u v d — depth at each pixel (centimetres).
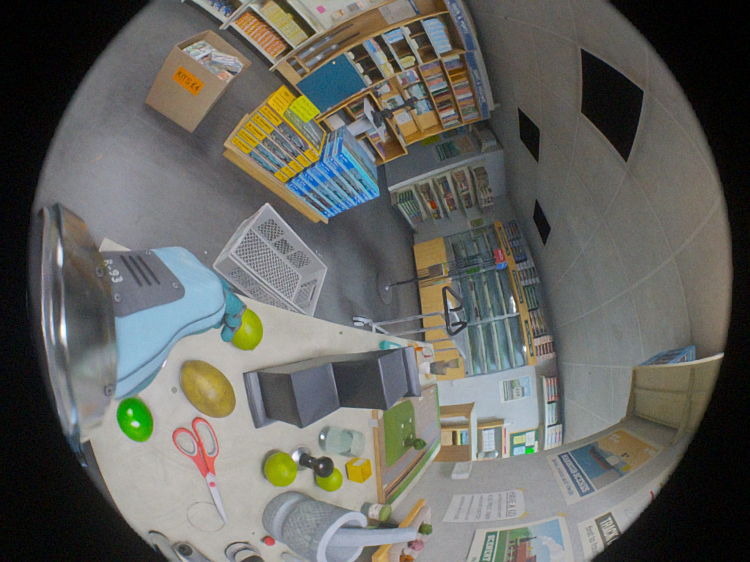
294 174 136.1
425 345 127.5
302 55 150.0
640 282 73.1
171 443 14.5
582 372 177.5
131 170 50.4
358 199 166.4
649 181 44.9
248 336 29.3
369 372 33.0
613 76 30.3
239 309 12.7
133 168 51.3
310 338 48.5
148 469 8.2
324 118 225.8
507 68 148.0
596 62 35.0
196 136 87.7
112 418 7.4
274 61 145.9
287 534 15.6
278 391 28.9
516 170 301.8
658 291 53.2
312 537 15.2
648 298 64.3
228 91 107.8
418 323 388.8
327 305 178.9
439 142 400.0
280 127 100.9
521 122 198.2
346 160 129.7
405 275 384.5
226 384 22.8
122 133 38.4
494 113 277.3
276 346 39.3
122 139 39.7
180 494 10.1
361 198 165.4
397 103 243.4
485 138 326.8
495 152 331.6
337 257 209.1
